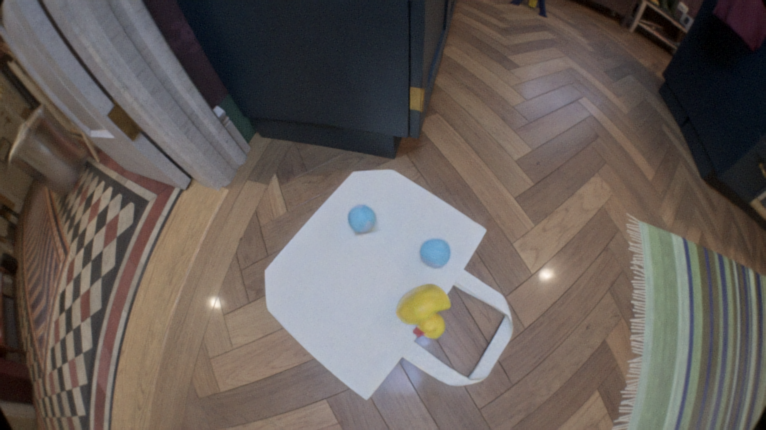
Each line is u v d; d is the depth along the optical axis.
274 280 0.404
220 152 0.475
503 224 0.428
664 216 0.384
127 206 0.539
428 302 0.308
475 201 0.454
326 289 0.392
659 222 0.380
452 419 0.286
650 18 0.959
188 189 0.529
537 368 0.305
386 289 0.386
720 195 0.366
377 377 0.322
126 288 0.411
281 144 0.564
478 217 0.439
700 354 0.192
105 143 0.405
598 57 0.736
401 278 0.392
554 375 0.293
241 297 0.400
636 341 0.279
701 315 0.237
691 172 0.431
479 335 0.346
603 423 0.221
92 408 0.222
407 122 0.398
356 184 0.481
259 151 0.561
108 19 0.135
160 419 0.266
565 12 1.017
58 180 0.569
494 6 0.957
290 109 0.449
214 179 0.494
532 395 0.284
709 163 0.364
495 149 0.508
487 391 0.301
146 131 0.329
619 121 0.541
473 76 0.637
